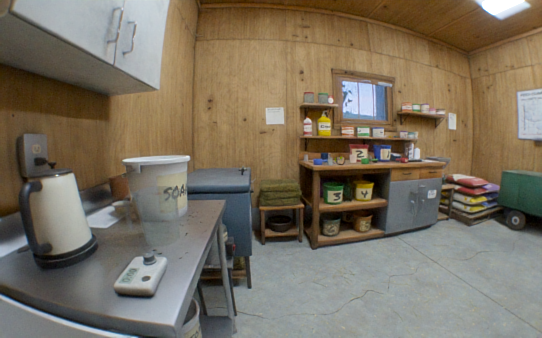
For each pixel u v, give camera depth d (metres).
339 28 2.401
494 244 1.585
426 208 2.199
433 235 2.082
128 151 0.987
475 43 2.399
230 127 2.353
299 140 2.492
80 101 0.592
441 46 2.677
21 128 0.335
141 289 0.273
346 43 2.439
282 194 2.140
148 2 0.597
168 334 0.231
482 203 2.394
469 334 0.724
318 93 2.349
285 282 1.510
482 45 2.383
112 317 0.215
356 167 1.950
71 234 0.324
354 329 0.989
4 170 0.280
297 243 2.190
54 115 0.466
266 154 2.452
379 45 2.509
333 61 2.441
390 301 1.183
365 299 1.245
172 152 1.674
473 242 1.738
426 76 2.678
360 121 2.584
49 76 0.408
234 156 2.398
